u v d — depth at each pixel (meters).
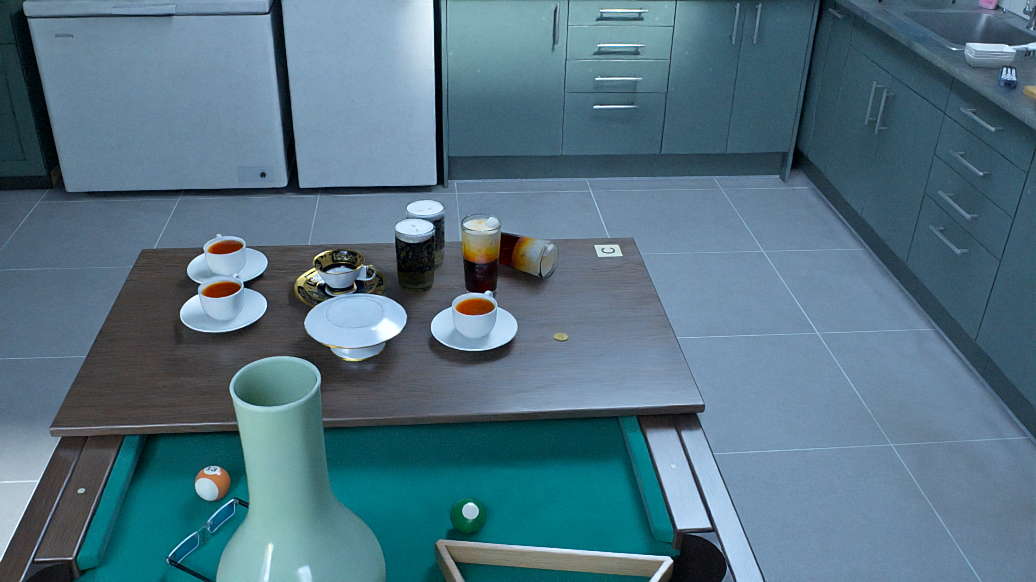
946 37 3.604
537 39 3.908
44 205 3.981
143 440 1.453
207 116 3.893
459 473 1.444
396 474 1.439
